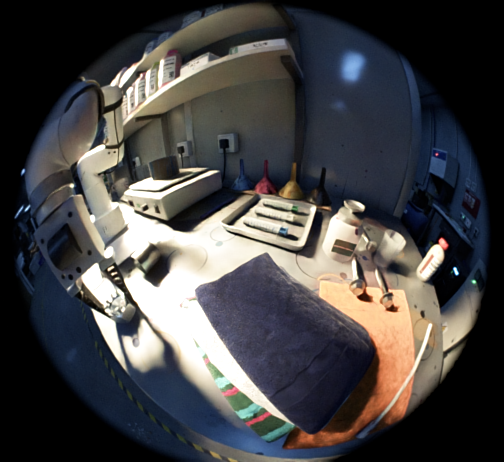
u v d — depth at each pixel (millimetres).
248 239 302
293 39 130
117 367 456
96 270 212
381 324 129
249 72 245
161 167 377
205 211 409
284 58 145
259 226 322
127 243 293
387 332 116
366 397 53
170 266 243
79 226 80
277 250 274
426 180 1213
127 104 356
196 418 58
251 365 87
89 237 93
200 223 357
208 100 458
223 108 468
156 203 325
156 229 344
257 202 438
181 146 608
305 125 403
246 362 89
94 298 114
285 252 269
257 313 133
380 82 138
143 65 180
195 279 222
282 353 98
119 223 343
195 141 625
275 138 481
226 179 693
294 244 281
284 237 300
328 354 89
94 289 174
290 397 61
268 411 65
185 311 136
